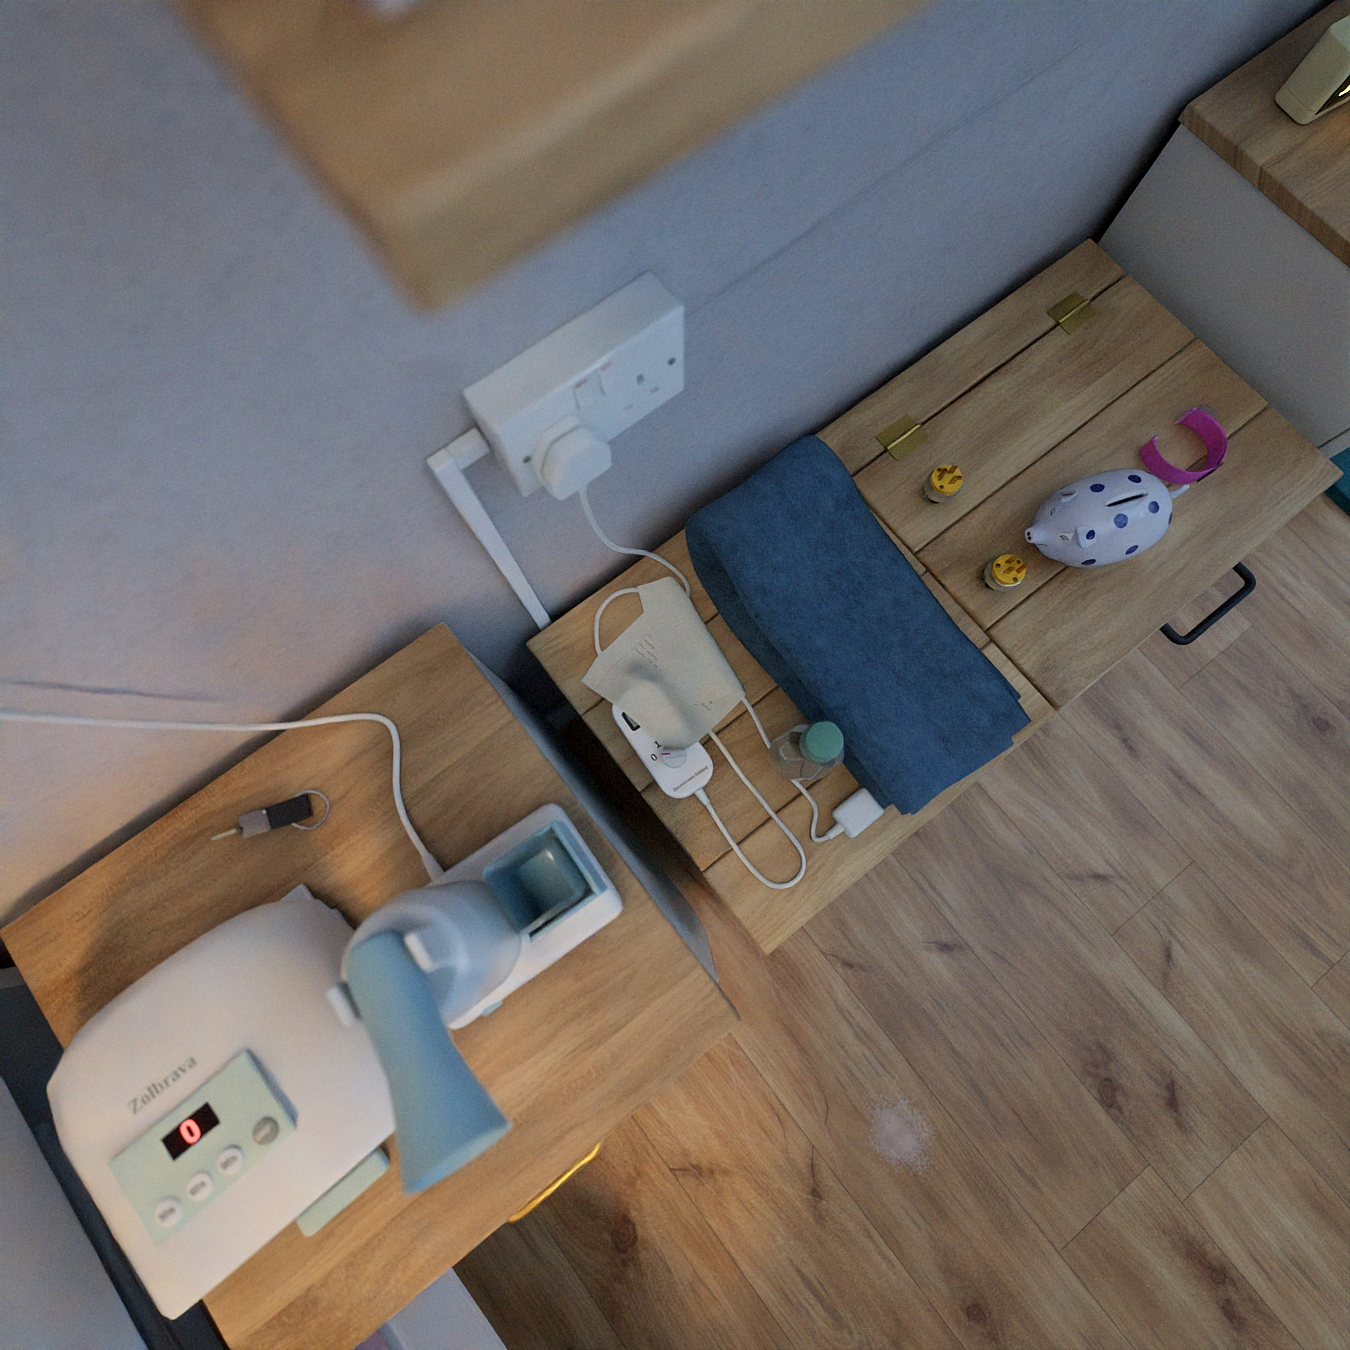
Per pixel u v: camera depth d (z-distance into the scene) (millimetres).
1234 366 888
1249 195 765
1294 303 793
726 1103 1109
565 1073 533
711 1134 1100
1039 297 875
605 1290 1055
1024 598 793
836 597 754
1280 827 1200
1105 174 809
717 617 787
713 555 774
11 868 534
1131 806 1207
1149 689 1250
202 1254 428
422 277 123
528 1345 1040
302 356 341
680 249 452
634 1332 1044
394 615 593
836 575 762
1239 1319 1048
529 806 575
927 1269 1061
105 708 456
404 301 353
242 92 136
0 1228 467
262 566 442
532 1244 1068
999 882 1180
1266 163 735
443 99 115
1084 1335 1043
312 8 119
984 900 1174
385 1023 357
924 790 673
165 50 223
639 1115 1105
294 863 565
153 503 354
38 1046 743
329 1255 507
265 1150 436
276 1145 437
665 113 128
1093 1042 1128
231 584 437
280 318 319
